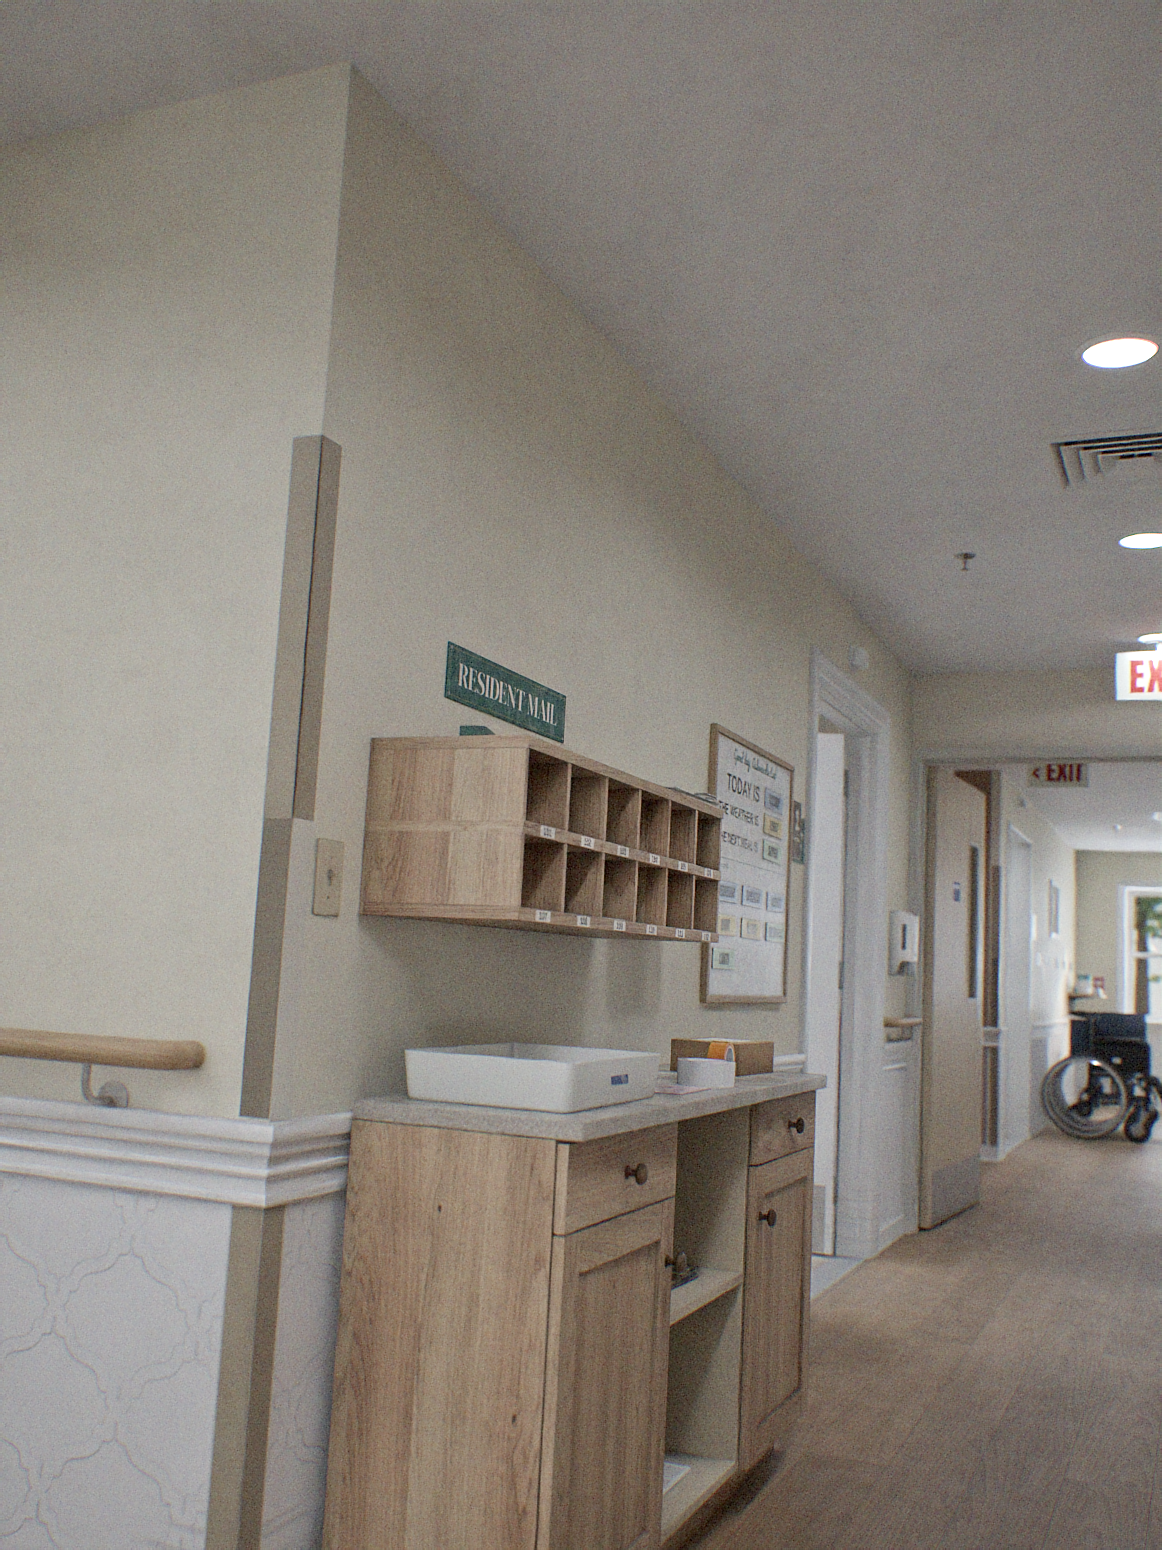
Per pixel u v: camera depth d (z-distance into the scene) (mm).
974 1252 5770
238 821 2122
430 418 2463
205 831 2144
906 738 6302
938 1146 6383
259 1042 2049
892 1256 5597
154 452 2289
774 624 4402
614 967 3206
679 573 3615
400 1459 2060
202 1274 2033
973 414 3499
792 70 2209
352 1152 2162
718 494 3907
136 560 2272
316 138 2248
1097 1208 7124
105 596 2287
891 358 3209
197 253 2312
